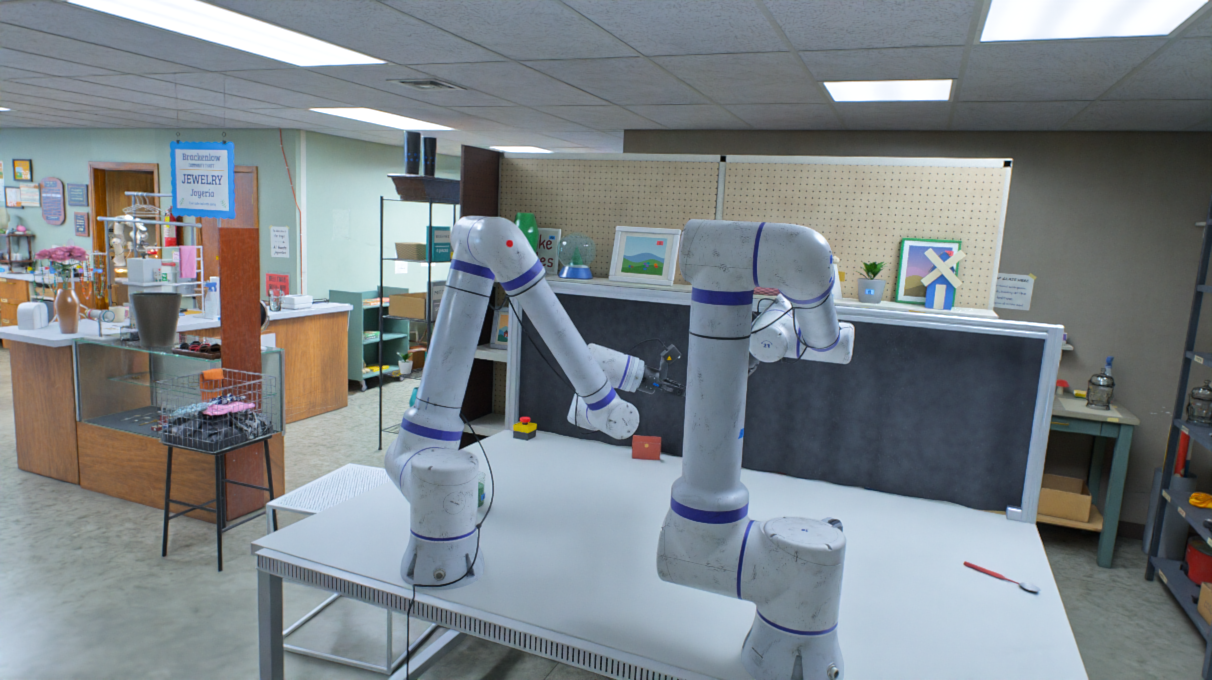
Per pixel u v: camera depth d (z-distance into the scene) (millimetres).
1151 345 4526
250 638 3117
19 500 4385
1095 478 4650
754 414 2719
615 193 3228
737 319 1410
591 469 2655
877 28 2525
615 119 5107
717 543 1476
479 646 3145
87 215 7966
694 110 4533
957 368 2452
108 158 7766
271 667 1987
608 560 1949
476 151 3253
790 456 2697
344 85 4278
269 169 6967
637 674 1504
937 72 3150
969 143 4763
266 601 1963
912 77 3274
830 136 5073
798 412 2661
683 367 2814
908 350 2493
